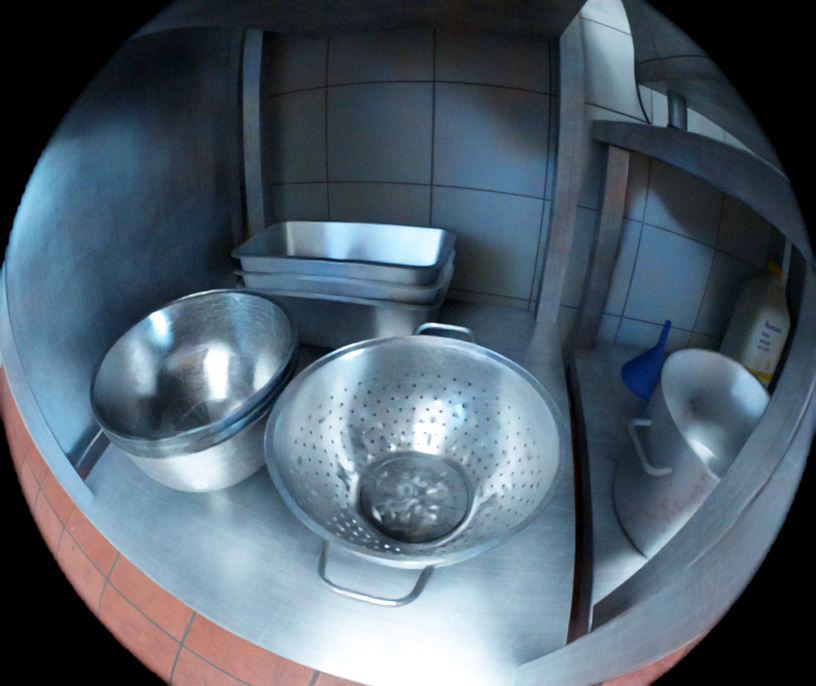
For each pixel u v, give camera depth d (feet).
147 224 1.516
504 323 2.170
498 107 1.775
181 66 1.240
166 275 1.764
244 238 2.474
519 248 2.223
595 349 2.202
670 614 0.231
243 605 0.827
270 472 0.821
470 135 1.913
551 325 2.167
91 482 1.047
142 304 1.605
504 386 1.204
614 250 1.835
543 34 1.165
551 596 0.885
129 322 1.520
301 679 1.012
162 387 1.375
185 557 0.922
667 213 1.802
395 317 1.706
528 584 0.935
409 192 2.193
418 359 1.310
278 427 0.973
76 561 1.026
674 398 1.442
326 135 2.084
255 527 1.086
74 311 1.102
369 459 1.274
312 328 1.866
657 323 2.219
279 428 0.978
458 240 2.292
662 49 0.576
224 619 0.763
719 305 1.966
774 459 0.314
